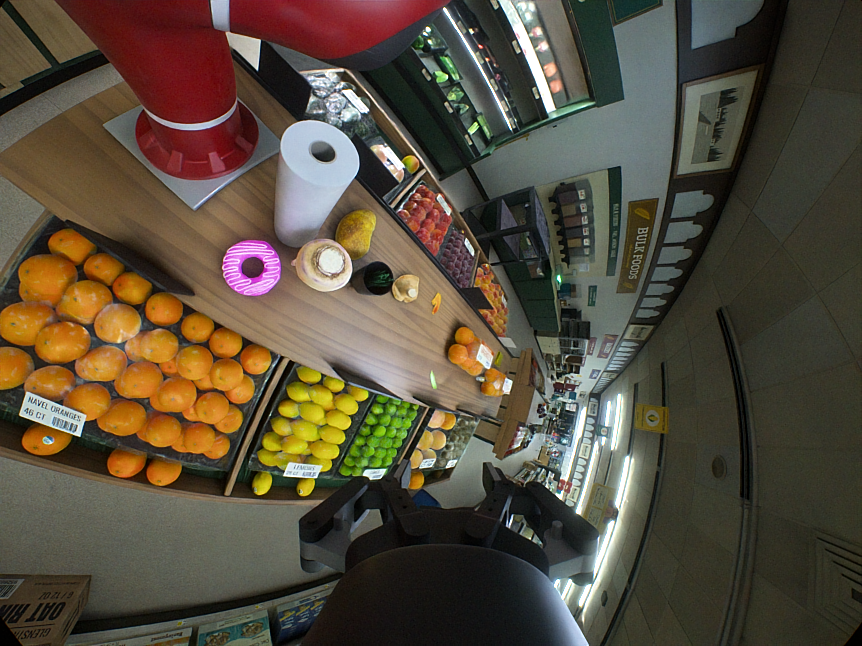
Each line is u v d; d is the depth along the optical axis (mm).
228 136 153
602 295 3458
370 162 341
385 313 479
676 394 2025
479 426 2185
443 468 1001
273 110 219
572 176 1902
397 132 633
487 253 2517
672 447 1707
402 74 1013
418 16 69
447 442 898
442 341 654
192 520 368
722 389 1002
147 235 118
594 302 3765
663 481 1587
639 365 4232
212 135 128
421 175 744
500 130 1756
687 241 1531
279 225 232
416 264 557
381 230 460
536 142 1750
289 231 240
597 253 2661
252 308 257
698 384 1482
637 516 1813
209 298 201
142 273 90
